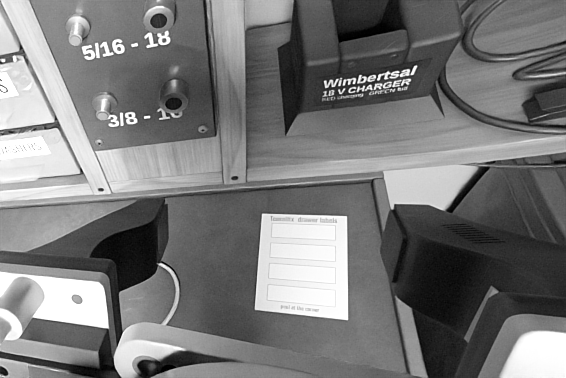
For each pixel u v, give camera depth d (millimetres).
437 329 703
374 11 352
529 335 74
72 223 728
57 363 106
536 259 104
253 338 552
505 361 77
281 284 570
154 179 403
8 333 101
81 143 373
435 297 120
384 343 503
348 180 599
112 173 404
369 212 575
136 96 310
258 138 383
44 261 111
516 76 333
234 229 627
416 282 123
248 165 374
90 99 319
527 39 347
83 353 102
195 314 590
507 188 535
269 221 614
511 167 511
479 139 322
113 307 108
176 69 286
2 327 97
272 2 448
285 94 390
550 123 314
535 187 500
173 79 293
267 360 74
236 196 650
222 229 633
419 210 132
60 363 106
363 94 341
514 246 110
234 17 258
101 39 275
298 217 603
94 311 105
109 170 401
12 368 111
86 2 255
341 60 321
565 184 494
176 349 78
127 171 398
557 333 72
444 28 301
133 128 338
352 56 317
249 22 470
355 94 342
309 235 587
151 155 375
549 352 74
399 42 308
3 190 458
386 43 311
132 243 147
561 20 346
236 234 623
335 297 541
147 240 150
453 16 303
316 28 338
